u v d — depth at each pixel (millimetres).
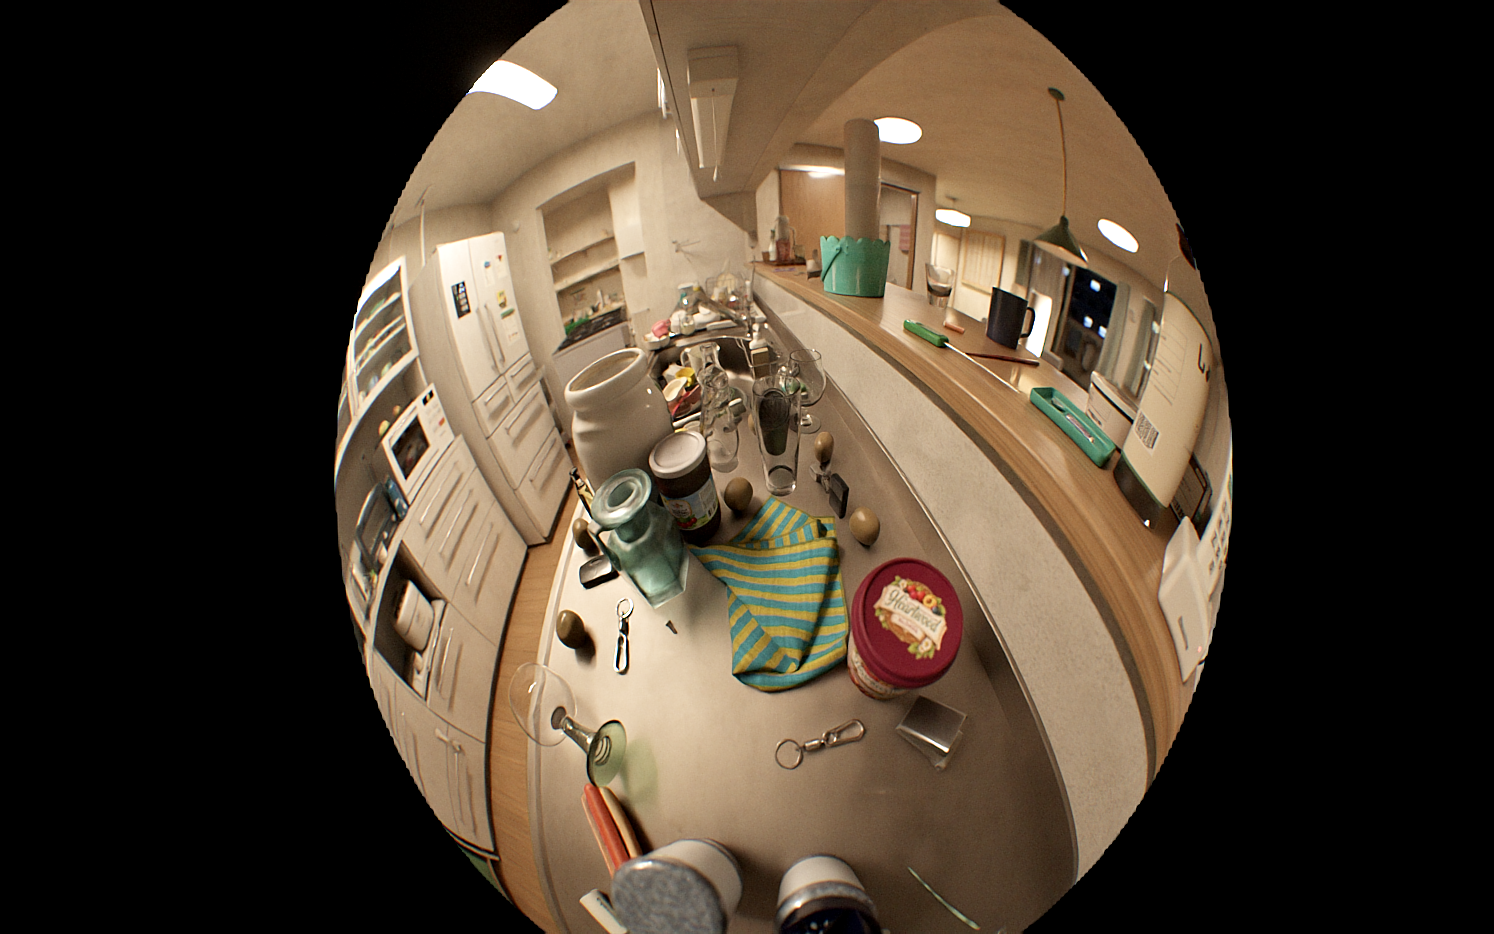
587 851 100
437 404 592
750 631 302
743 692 268
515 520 1236
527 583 1206
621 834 131
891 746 213
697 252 1854
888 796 176
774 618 307
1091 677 101
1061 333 2925
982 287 4445
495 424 955
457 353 616
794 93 402
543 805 118
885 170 2454
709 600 350
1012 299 332
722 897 62
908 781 182
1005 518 231
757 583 352
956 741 191
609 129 996
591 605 332
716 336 1237
